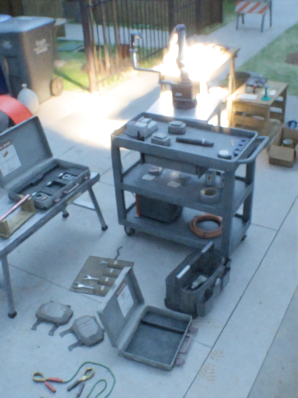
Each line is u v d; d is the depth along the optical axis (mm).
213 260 2970
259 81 4849
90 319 2733
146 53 7562
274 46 7695
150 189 3132
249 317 2758
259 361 2498
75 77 6696
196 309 2738
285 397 2309
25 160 3211
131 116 5379
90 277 3100
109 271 3126
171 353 2552
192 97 3902
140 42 8189
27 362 2548
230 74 4950
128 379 2431
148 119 3095
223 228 2918
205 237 3163
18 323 2795
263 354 2536
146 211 3374
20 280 3120
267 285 2978
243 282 3007
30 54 5424
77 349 2613
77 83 6444
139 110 5520
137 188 3117
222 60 4576
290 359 2505
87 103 5809
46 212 2905
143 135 3022
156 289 2993
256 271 3090
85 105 5742
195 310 2740
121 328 2624
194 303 2694
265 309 2809
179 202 2991
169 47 4014
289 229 3456
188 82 3892
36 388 2403
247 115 4995
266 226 3499
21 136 3173
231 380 2402
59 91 6060
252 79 4918
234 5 10679
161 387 2381
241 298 2890
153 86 6205
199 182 3179
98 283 3053
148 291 2981
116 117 5375
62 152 4690
